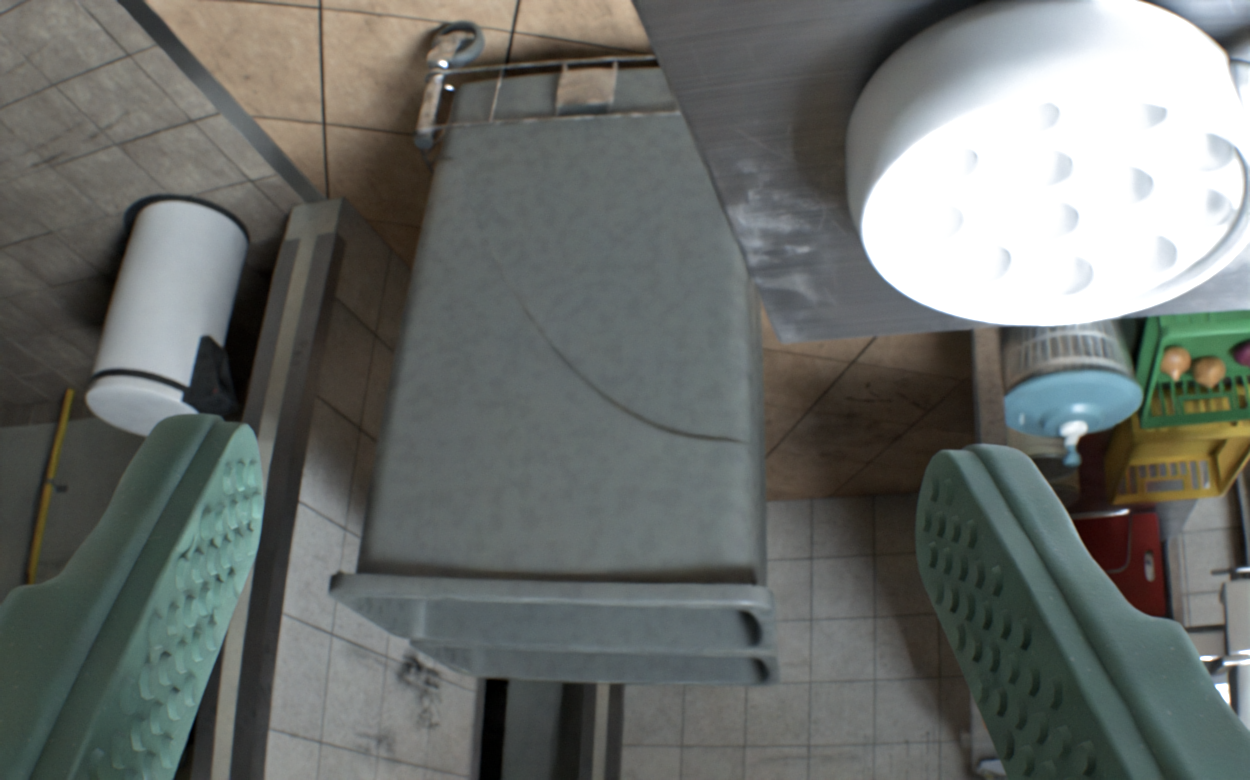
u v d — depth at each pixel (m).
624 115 1.418
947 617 0.114
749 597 1.118
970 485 0.111
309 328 1.885
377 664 1.991
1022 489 0.109
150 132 1.793
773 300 0.521
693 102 0.388
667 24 0.349
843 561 3.364
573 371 1.269
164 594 0.085
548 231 1.365
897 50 0.340
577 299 1.317
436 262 1.366
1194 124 0.310
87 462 2.889
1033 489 0.110
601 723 3.339
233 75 1.655
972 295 0.421
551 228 1.366
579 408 1.247
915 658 3.174
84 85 1.653
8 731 0.064
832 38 0.351
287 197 2.000
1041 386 1.675
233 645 1.667
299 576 1.774
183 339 1.903
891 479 3.288
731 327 1.285
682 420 1.237
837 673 3.225
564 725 3.699
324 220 1.987
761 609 1.133
